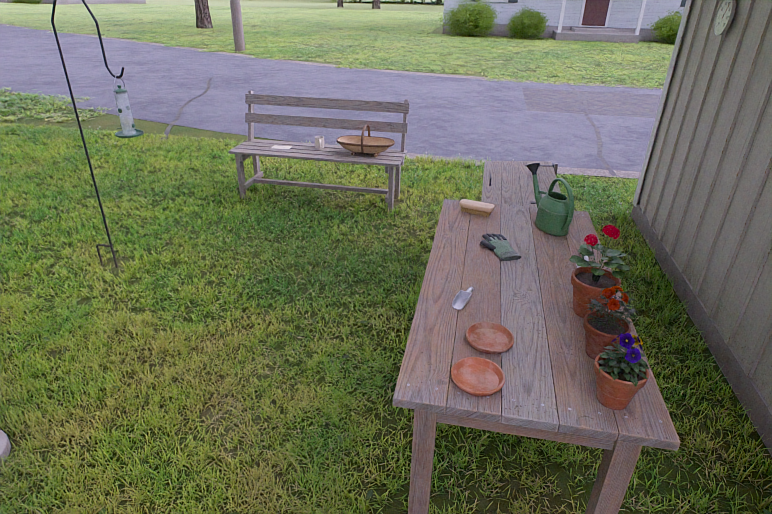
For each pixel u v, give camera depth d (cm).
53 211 427.5
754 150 257.4
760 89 258.1
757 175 252.1
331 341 276.0
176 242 373.3
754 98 262.9
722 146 288.2
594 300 148.9
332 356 265.4
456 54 1477.5
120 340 275.5
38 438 212.1
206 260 356.8
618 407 133.3
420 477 156.9
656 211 384.0
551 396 138.3
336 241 387.0
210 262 354.3
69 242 375.6
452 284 189.6
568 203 225.4
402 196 472.8
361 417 227.0
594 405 135.6
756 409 229.1
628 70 1241.5
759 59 262.2
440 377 144.2
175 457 206.3
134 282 328.9
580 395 138.8
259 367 257.6
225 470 203.1
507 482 200.5
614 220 432.2
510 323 168.2
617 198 468.9
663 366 264.5
